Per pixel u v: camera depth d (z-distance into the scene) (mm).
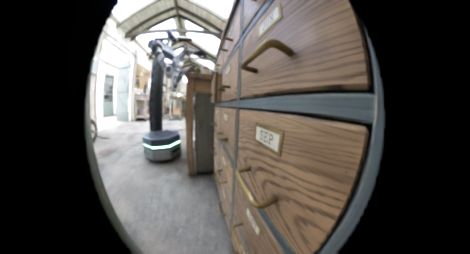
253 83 164
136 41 1859
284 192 87
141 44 2144
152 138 784
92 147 57
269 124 123
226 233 360
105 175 317
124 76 1952
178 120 3567
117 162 537
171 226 320
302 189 67
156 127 977
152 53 669
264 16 120
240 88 227
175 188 593
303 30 63
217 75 453
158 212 361
